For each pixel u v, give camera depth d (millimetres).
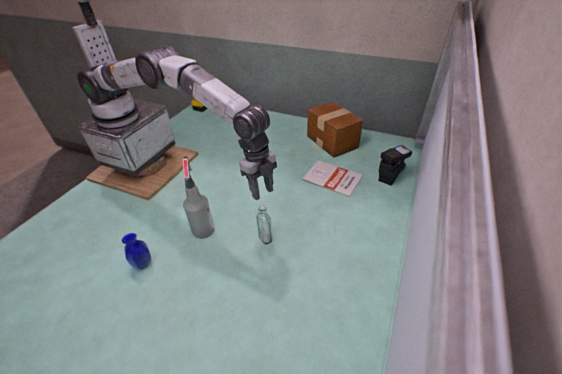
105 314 866
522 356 323
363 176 1305
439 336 240
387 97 1579
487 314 248
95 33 1117
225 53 1764
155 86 852
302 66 1643
